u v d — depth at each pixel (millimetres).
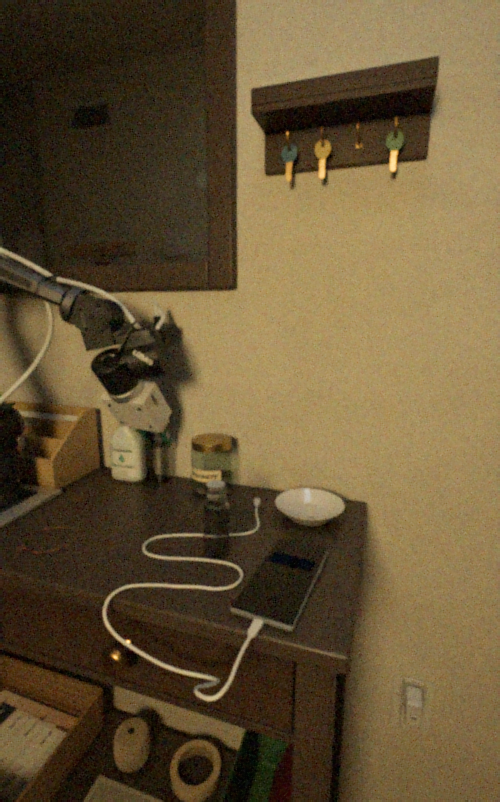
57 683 975
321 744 428
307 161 619
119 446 765
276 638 403
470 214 580
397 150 564
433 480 670
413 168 590
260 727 454
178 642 466
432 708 753
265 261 683
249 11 615
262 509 670
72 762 850
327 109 552
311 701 421
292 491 686
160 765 869
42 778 771
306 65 606
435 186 587
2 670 1031
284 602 440
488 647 698
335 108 550
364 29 575
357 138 570
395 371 654
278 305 691
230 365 740
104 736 928
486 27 533
